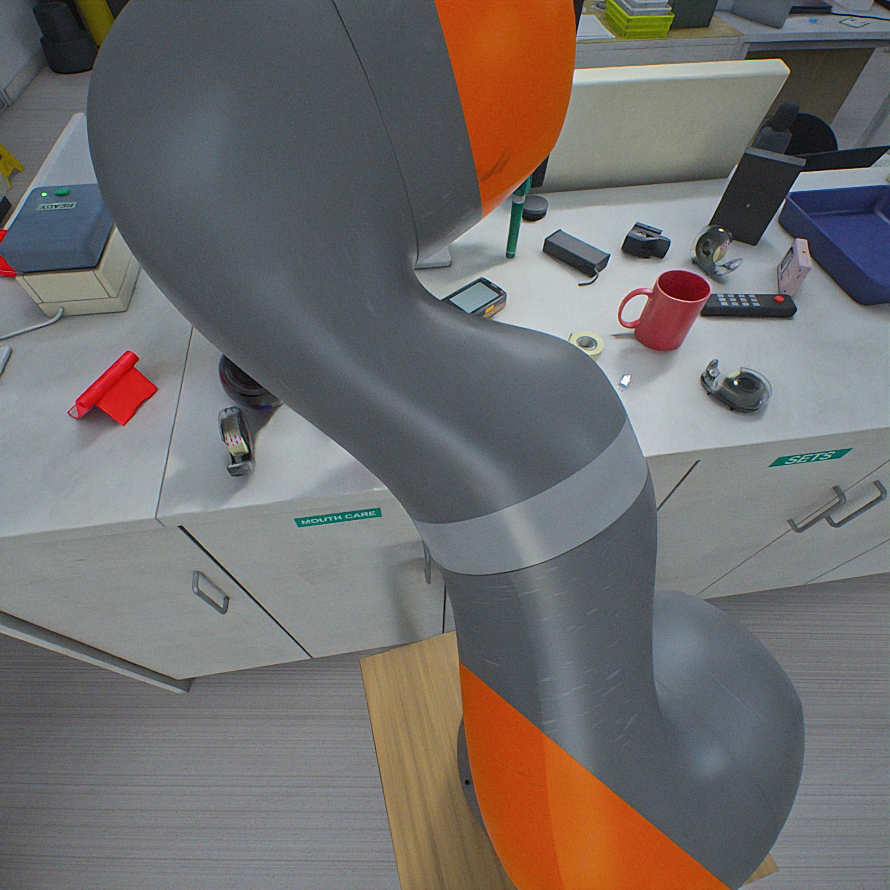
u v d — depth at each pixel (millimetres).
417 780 631
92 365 769
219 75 161
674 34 2078
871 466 874
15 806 1301
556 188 1089
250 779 1342
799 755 292
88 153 1276
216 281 186
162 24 162
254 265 182
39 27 4183
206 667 1330
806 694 1480
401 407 204
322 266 186
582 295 880
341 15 158
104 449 679
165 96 165
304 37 159
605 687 238
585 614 232
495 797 279
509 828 273
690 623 322
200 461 669
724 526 1019
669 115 983
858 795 1340
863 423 719
